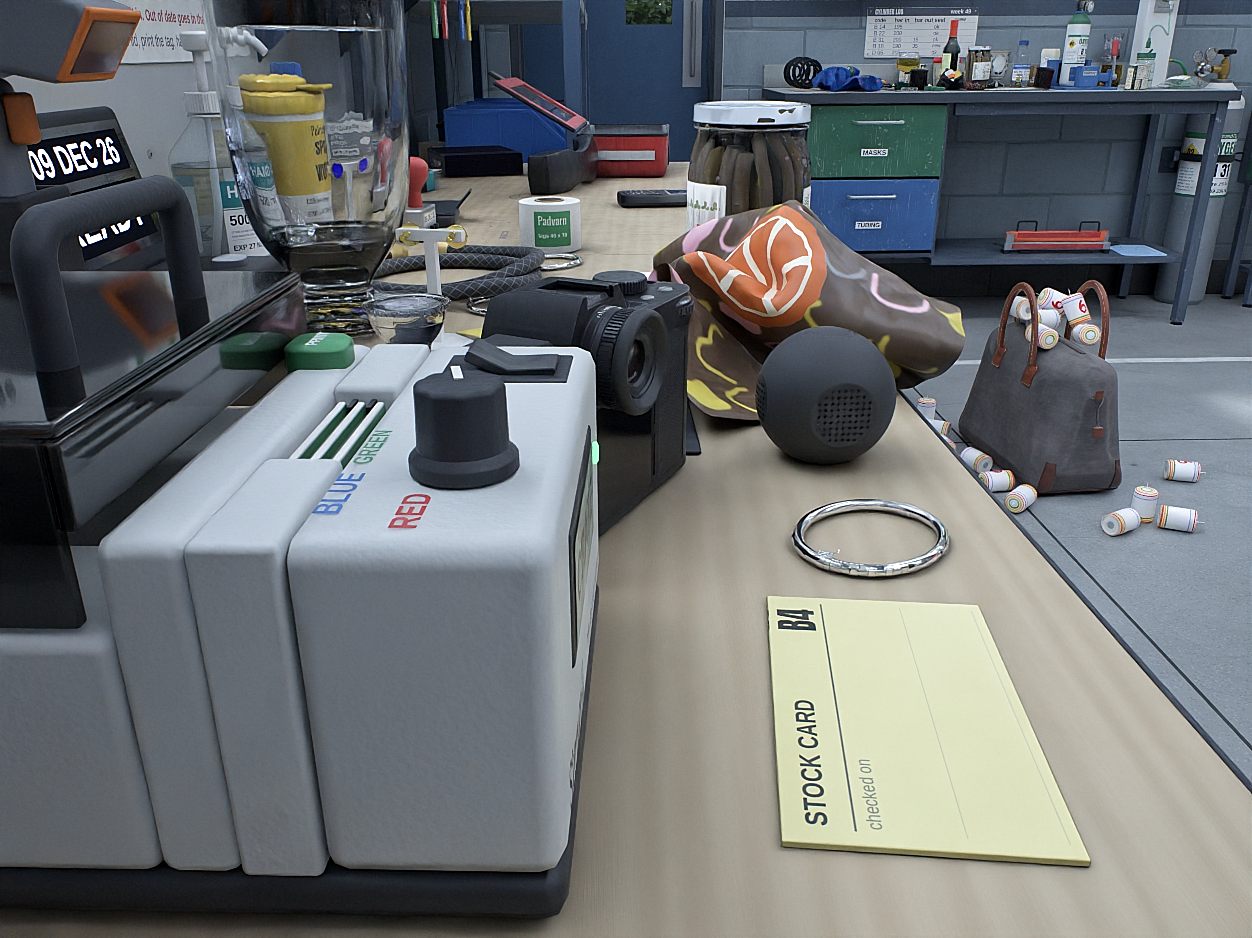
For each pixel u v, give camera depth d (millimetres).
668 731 306
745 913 241
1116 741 301
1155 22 3998
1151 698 320
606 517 426
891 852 258
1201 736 305
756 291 599
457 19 2888
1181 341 3940
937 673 330
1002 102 3835
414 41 2587
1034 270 4629
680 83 4439
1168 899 245
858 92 3781
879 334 582
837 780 282
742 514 449
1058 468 2524
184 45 842
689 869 255
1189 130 4285
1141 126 4405
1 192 539
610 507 428
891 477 487
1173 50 4293
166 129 1007
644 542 424
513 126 1973
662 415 460
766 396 490
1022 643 350
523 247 947
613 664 340
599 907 243
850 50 4263
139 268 777
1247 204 4443
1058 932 236
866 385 473
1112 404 2495
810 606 370
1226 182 4301
